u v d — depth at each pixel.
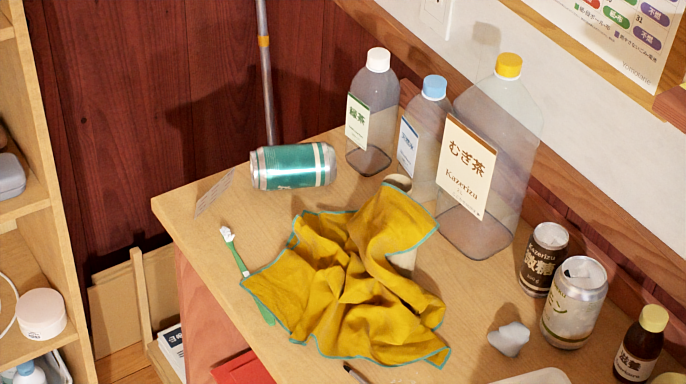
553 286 1.191
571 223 1.342
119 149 1.984
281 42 1.914
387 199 1.265
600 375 1.215
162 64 1.912
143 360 2.238
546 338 1.236
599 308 1.187
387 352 1.222
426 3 1.450
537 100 1.323
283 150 1.394
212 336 1.668
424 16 1.467
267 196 1.418
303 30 1.816
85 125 1.897
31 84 1.370
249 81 2.075
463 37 1.415
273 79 2.007
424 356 1.214
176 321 2.314
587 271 1.180
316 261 1.314
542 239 1.241
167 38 1.880
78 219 2.039
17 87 1.425
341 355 1.203
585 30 1.187
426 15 1.461
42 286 1.827
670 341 1.234
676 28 1.067
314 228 1.374
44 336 1.725
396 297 1.229
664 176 1.172
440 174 1.313
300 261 1.295
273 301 1.268
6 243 1.902
